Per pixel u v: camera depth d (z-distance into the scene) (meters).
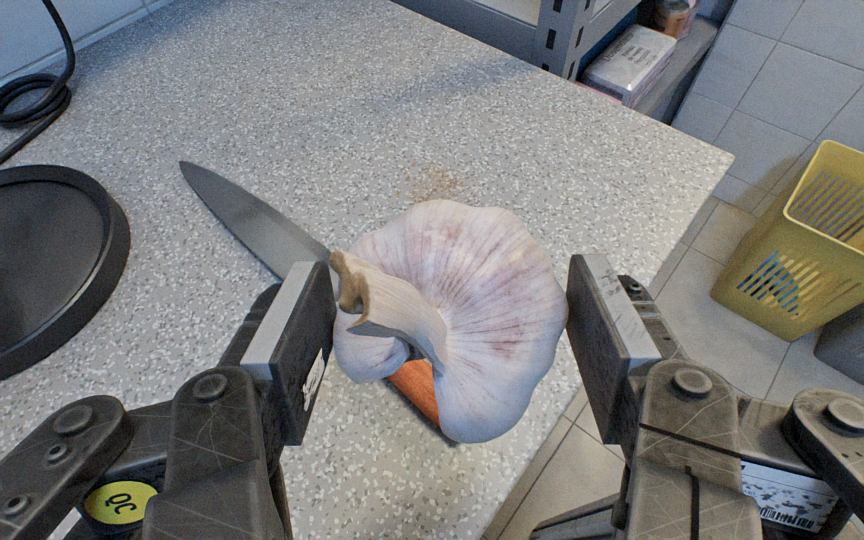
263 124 0.431
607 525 0.521
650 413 0.067
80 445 0.067
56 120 0.443
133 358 0.313
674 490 0.052
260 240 0.350
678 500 0.051
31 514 0.058
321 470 0.272
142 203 0.385
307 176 0.395
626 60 0.939
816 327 1.158
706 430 0.064
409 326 0.078
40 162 0.414
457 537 0.252
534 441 0.277
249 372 0.083
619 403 0.083
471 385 0.097
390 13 0.521
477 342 0.097
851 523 0.071
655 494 0.051
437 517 0.257
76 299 0.313
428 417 0.286
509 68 0.463
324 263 0.112
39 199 0.370
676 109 1.387
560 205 0.370
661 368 0.074
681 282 1.354
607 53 0.953
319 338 0.106
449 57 0.475
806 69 1.123
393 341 0.101
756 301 1.219
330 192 0.385
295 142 0.417
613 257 0.343
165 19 0.529
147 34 0.515
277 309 0.094
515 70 0.461
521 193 0.378
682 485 0.052
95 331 0.324
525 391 0.102
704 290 1.337
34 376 0.308
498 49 0.517
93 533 0.076
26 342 0.298
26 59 0.485
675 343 0.086
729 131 1.344
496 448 0.275
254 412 0.071
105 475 0.069
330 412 0.290
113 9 0.521
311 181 0.392
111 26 0.528
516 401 0.102
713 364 1.222
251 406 0.072
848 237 1.325
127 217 0.378
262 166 0.403
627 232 0.354
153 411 0.078
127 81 0.472
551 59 0.478
